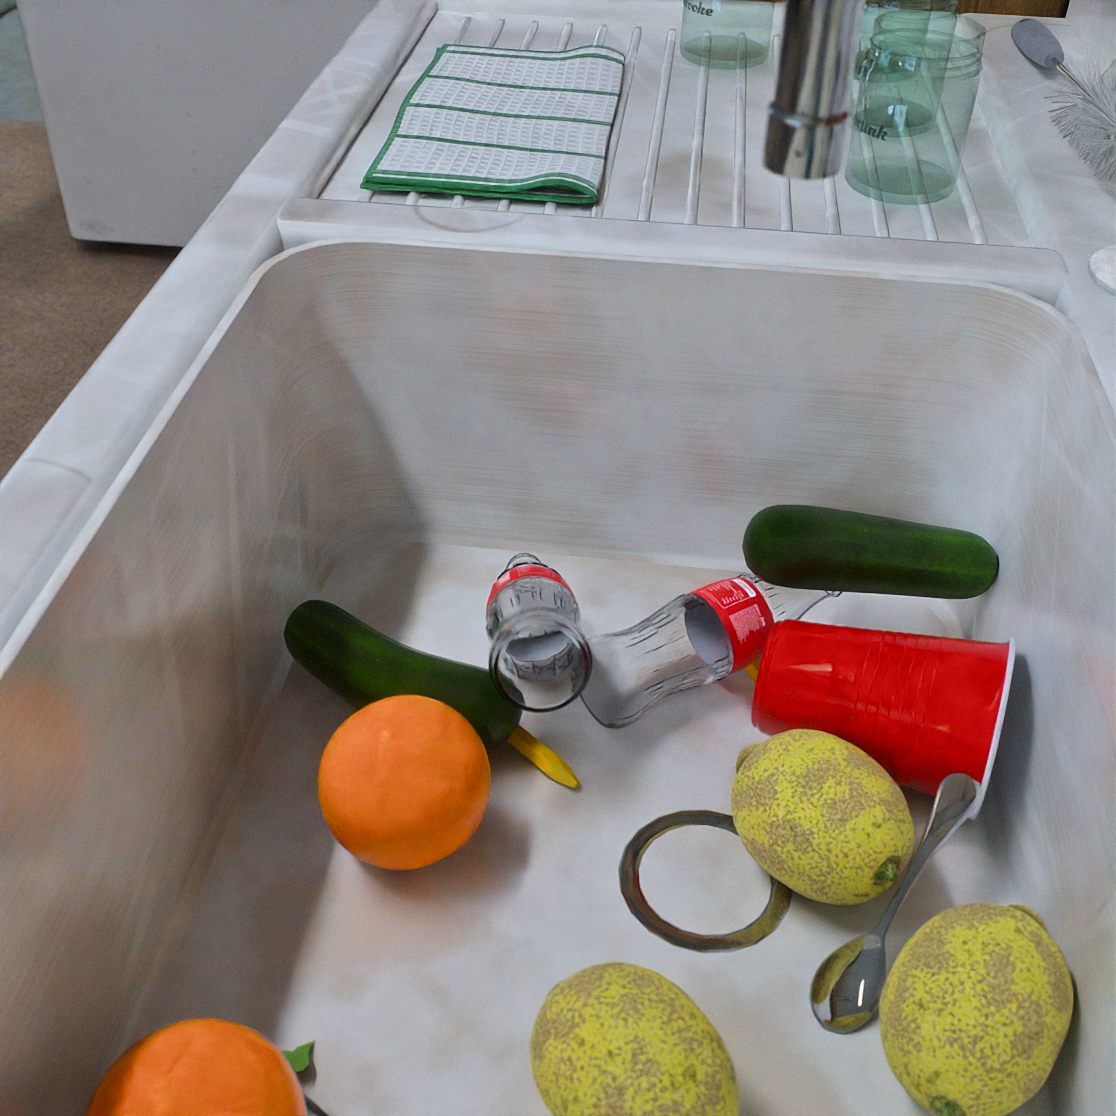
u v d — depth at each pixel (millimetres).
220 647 648
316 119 852
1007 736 662
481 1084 544
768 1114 536
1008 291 688
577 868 632
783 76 378
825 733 618
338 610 711
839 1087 546
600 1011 492
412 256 724
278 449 723
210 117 2454
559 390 762
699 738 701
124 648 542
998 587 712
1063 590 612
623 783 675
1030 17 1060
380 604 782
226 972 584
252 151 2488
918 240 728
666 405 759
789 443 764
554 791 670
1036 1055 499
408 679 671
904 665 630
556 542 824
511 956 593
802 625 663
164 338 624
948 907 618
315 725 703
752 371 740
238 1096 462
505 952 594
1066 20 1055
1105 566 565
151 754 572
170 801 595
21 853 466
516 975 585
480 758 610
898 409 743
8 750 455
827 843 574
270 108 2429
